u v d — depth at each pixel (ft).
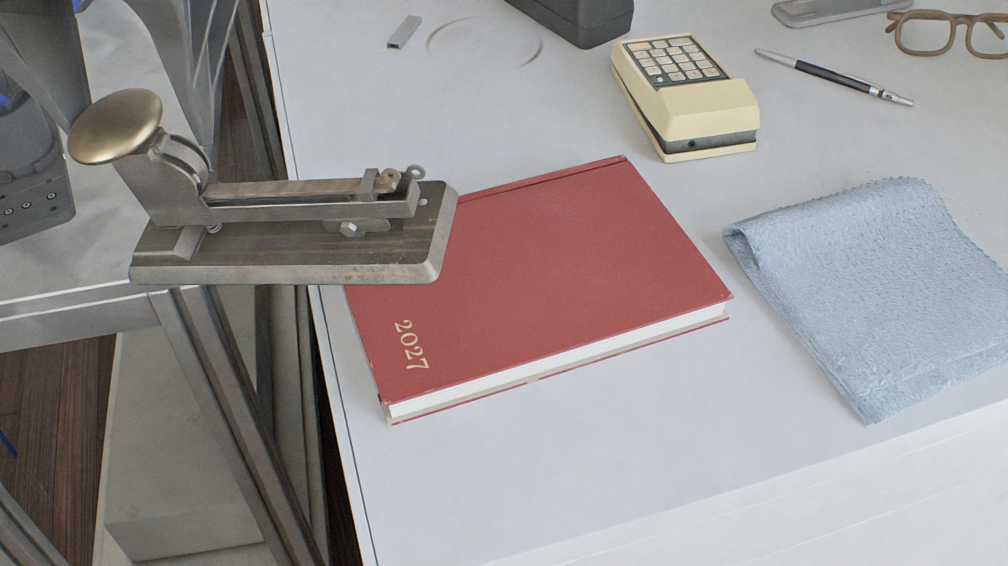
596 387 1.596
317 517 3.687
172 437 3.550
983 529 2.057
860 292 1.696
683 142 2.012
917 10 2.313
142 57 2.719
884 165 2.030
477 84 2.308
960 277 1.713
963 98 2.228
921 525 1.869
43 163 2.258
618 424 1.537
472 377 1.538
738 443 1.499
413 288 1.695
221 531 3.445
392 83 2.326
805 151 2.073
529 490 1.449
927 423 1.509
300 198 1.370
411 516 1.420
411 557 1.368
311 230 1.415
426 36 2.496
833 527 1.697
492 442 1.519
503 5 2.614
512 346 1.585
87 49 2.780
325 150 2.125
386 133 2.166
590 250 1.755
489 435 1.529
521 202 1.864
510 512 1.421
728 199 1.954
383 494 1.450
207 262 1.413
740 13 2.554
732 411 1.548
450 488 1.456
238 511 3.367
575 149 2.097
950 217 1.852
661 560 1.547
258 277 1.398
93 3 3.021
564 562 1.435
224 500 3.336
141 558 3.479
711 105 1.980
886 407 1.507
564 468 1.477
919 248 1.777
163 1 1.081
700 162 2.050
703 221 1.904
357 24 2.562
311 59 2.430
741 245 1.806
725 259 1.819
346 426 1.553
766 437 1.506
